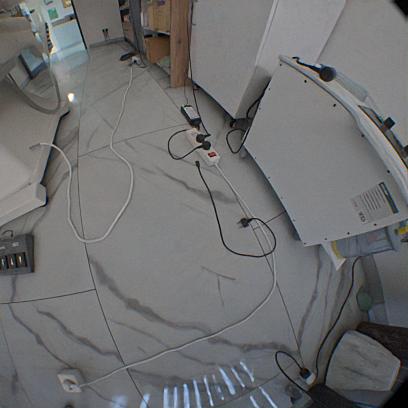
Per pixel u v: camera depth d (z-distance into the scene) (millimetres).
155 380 275
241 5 237
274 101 339
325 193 284
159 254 460
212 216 513
